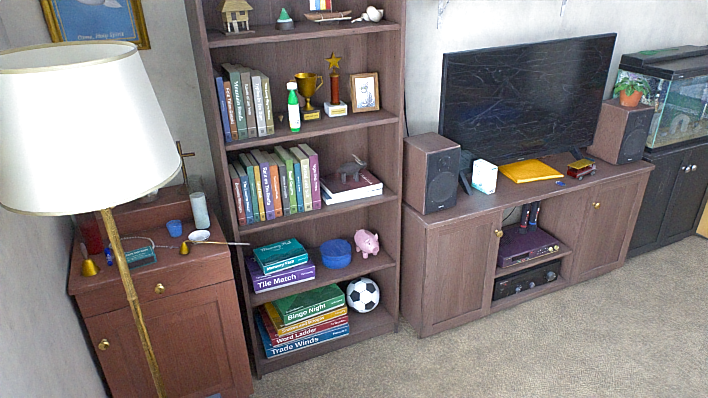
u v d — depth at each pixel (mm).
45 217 1499
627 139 2398
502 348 2328
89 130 911
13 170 914
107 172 946
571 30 2483
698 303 2576
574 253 2562
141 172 995
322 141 2134
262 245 2238
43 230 1442
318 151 2147
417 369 2227
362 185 2053
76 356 1482
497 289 2467
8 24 1543
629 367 2204
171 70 1796
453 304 2318
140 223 1802
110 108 929
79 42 1104
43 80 858
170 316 1722
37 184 916
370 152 2232
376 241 2229
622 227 2619
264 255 2095
